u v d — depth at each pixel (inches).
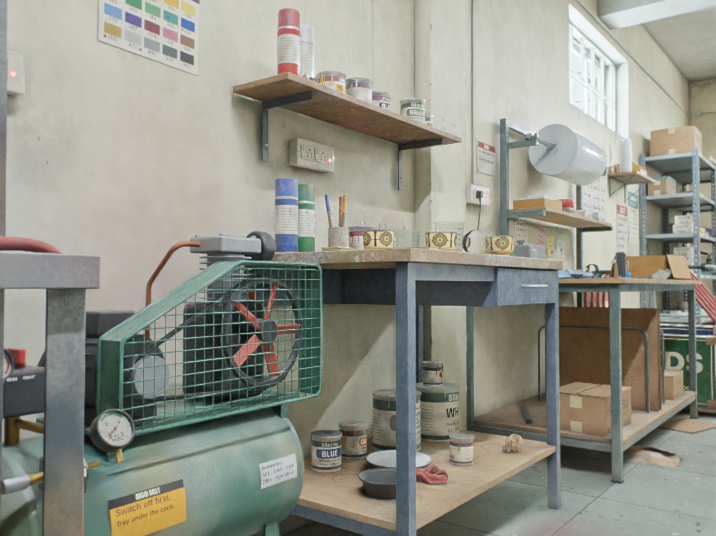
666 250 246.29
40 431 40.70
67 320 22.65
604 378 131.41
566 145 135.37
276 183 73.33
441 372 93.91
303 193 76.95
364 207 95.59
